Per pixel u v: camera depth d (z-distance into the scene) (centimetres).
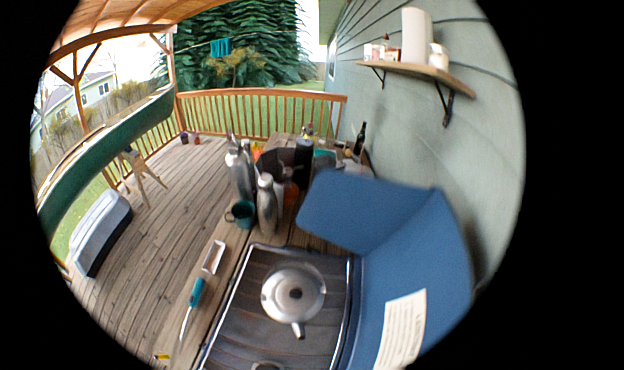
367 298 22.2
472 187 14.3
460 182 19.1
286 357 12.8
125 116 135.2
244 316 24.2
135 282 59.0
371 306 19.0
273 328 21.5
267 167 69.0
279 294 23.2
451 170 23.5
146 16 106.3
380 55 52.4
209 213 142.7
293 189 62.4
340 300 27.3
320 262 38.9
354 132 142.3
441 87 27.0
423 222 19.1
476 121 13.6
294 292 22.0
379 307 16.6
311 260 39.8
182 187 171.2
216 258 42.7
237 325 21.4
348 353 9.8
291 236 52.0
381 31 65.0
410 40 25.1
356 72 142.2
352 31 140.9
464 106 17.7
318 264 38.4
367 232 28.3
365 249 31.8
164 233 113.6
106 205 88.8
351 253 43.8
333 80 344.4
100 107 401.4
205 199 158.2
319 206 28.8
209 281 35.1
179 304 24.9
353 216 27.2
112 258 65.2
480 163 12.5
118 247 79.8
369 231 28.0
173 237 112.4
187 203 150.6
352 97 156.3
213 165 211.4
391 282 18.9
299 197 68.4
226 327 20.3
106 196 99.1
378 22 67.0
